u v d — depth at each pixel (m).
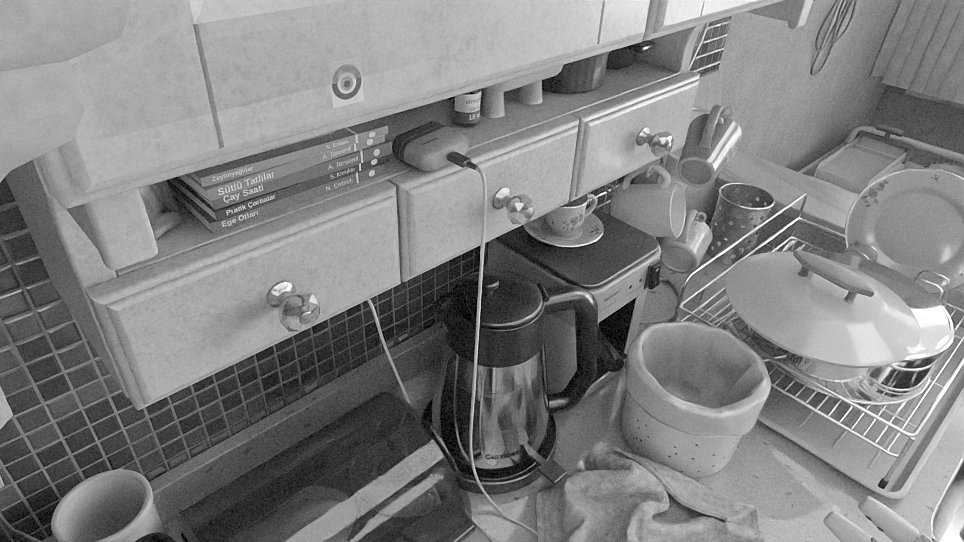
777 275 0.890
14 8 0.063
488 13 0.315
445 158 0.543
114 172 0.227
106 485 0.648
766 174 1.341
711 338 0.870
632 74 0.770
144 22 0.212
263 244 0.453
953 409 0.926
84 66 0.206
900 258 1.071
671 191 0.931
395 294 0.876
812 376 0.875
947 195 0.999
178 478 0.730
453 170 0.555
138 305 0.403
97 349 0.474
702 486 0.805
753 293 0.873
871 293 0.815
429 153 0.528
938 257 1.033
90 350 0.607
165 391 0.447
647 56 0.808
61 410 0.614
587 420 0.904
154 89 0.224
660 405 0.764
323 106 0.274
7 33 0.065
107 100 0.215
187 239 0.443
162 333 0.424
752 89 1.400
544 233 0.885
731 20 1.195
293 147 0.471
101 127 0.217
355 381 0.869
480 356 0.709
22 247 0.526
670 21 0.431
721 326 1.079
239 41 0.237
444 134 0.553
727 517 0.734
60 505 0.614
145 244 0.285
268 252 0.454
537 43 0.350
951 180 0.987
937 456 0.878
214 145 0.248
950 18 1.732
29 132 0.076
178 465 0.746
